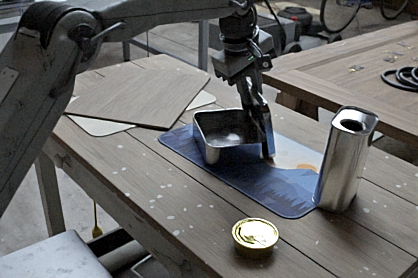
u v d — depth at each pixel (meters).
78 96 1.158
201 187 0.833
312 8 5.615
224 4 0.697
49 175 1.291
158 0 0.581
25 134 0.474
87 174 1.000
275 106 1.144
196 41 4.277
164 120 1.040
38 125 0.484
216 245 0.701
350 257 0.684
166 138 0.982
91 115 1.053
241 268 0.660
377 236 0.727
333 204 0.770
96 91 1.173
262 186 0.836
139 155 0.923
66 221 1.982
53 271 0.826
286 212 0.772
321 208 0.788
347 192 0.753
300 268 0.662
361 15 5.403
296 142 0.982
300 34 3.972
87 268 0.836
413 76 1.529
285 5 5.704
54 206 1.343
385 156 0.947
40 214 2.017
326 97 1.368
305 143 0.985
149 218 0.763
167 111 1.081
